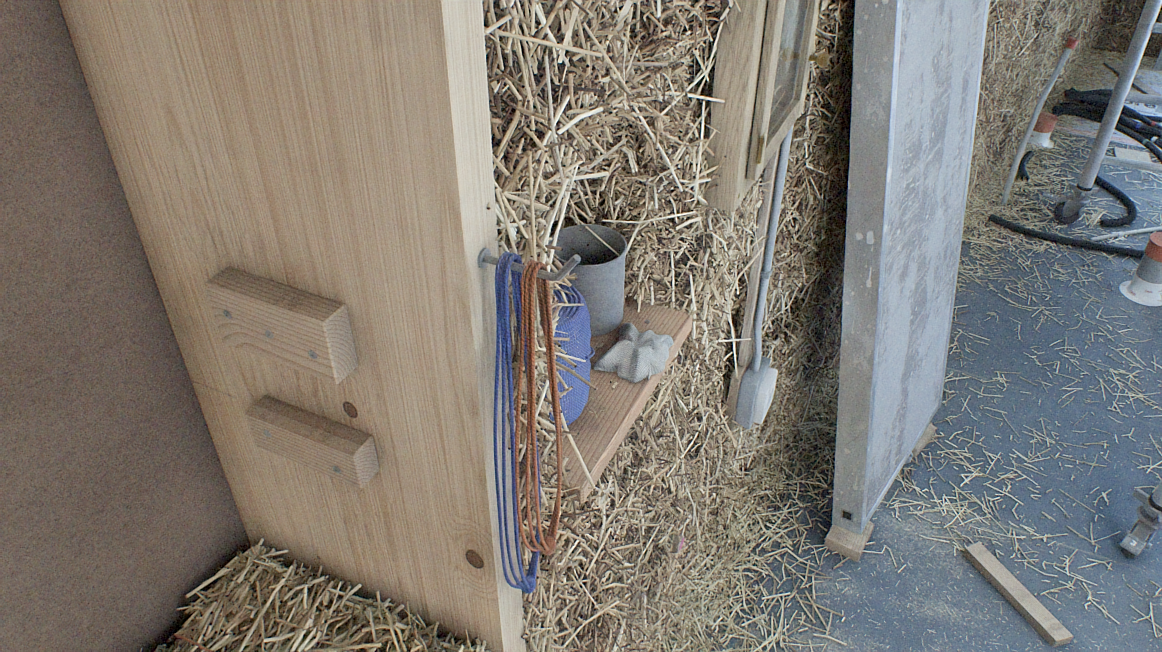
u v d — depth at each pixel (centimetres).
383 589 96.5
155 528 90.3
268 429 81.7
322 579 96.4
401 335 69.9
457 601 90.5
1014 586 205.2
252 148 65.2
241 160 66.5
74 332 75.1
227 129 65.3
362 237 65.4
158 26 62.4
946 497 230.7
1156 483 234.8
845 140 180.6
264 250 71.6
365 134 59.4
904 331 194.9
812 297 221.8
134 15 62.8
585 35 76.2
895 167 162.0
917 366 212.4
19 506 74.5
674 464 158.4
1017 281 311.8
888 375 193.1
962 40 177.2
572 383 97.9
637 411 107.5
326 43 56.4
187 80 64.2
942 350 230.1
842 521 209.3
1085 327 291.0
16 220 67.5
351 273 68.3
